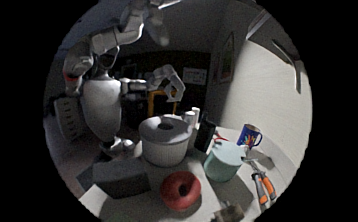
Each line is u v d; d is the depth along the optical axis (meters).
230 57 0.795
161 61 3.082
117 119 0.361
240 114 0.559
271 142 0.193
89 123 0.225
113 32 0.089
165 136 0.176
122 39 0.116
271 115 0.237
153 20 0.073
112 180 0.062
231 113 0.735
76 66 0.068
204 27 1.251
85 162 0.567
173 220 0.055
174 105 1.843
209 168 0.158
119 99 0.353
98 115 0.248
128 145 0.465
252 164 0.164
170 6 0.709
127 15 0.066
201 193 0.116
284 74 0.137
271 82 0.237
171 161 0.182
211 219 0.050
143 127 0.198
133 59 3.322
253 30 0.103
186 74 3.006
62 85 1.369
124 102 4.219
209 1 0.465
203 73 2.852
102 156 0.290
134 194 0.091
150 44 2.380
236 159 0.130
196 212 0.072
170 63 3.029
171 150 0.170
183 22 1.191
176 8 0.762
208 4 0.544
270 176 0.095
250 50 0.381
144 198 0.093
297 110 0.081
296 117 0.084
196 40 1.924
